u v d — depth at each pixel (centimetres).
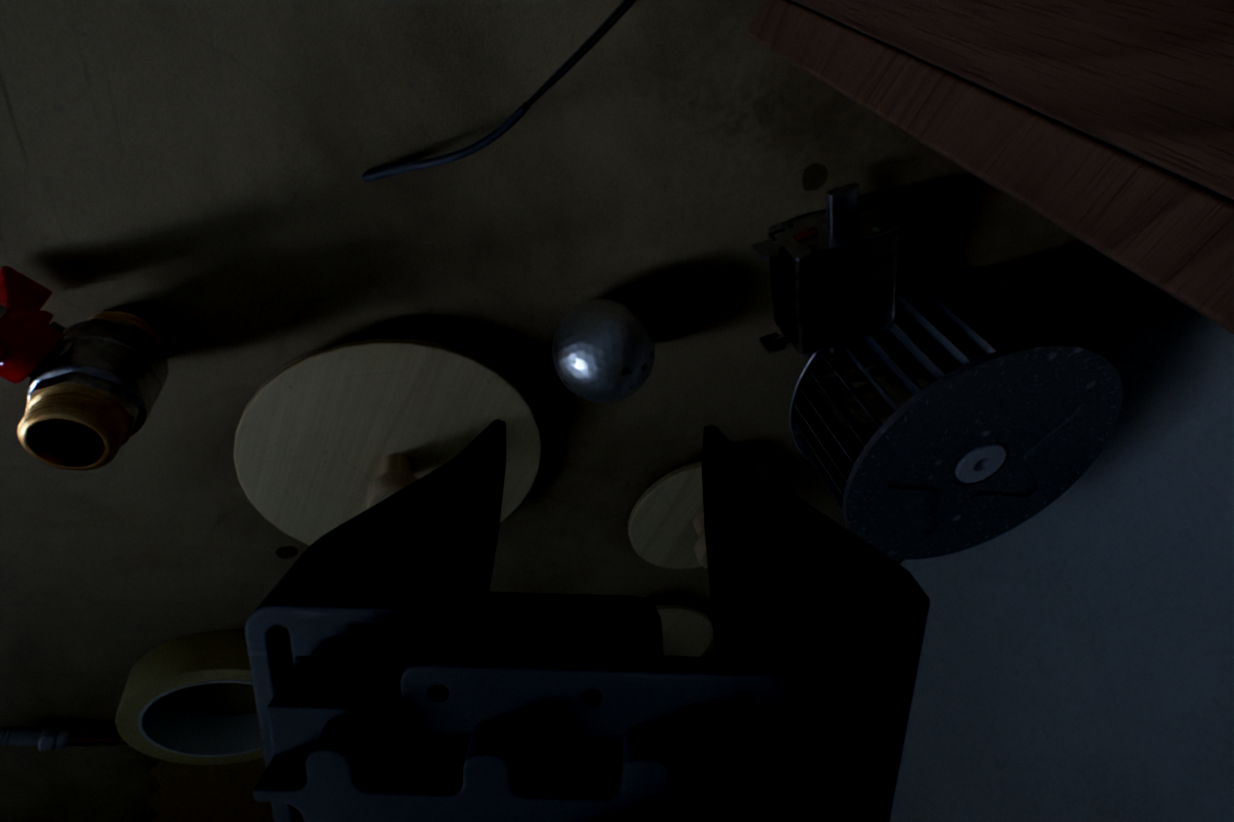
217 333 27.2
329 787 8.9
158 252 24.9
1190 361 36.6
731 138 26.8
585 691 9.1
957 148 15.1
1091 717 36.9
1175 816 33.0
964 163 14.9
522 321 29.9
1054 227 33.0
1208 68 11.1
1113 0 12.8
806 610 10.7
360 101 23.2
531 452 32.9
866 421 38.6
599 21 23.3
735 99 25.9
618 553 41.2
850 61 19.0
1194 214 10.8
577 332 27.3
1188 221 10.9
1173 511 35.8
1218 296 10.3
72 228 23.8
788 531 12.6
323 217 25.3
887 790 11.7
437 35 22.5
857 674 11.1
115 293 25.4
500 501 17.6
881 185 29.5
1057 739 38.1
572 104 24.8
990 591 43.2
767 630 11.9
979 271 33.7
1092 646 37.6
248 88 22.3
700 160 27.1
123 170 23.0
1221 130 10.7
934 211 30.9
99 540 32.3
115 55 21.0
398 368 28.5
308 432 29.5
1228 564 33.3
